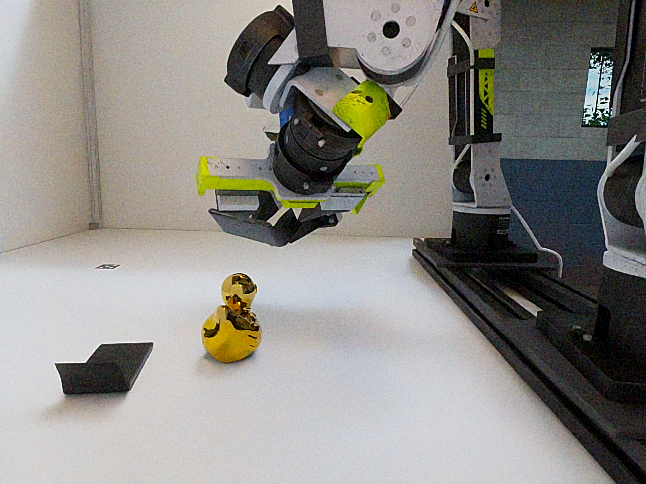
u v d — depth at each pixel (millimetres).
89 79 1160
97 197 1215
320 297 647
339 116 323
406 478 275
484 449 306
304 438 313
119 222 1246
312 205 421
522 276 678
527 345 373
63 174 1089
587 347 334
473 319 550
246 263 854
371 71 322
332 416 341
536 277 636
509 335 405
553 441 317
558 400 345
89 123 1184
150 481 267
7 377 388
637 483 255
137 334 492
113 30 1155
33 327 504
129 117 1194
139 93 1182
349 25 307
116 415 335
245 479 271
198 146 1202
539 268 681
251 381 393
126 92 1182
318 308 597
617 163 321
